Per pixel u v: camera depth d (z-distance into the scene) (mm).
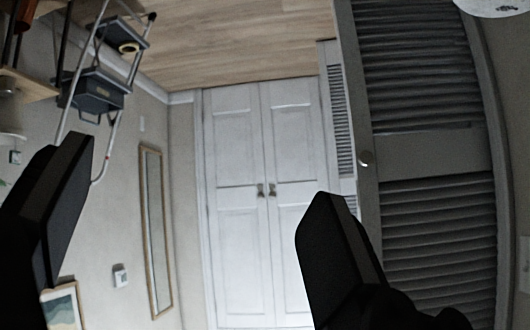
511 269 572
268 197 2800
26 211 57
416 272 720
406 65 823
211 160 2900
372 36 787
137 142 2406
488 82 628
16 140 1050
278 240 2752
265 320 2694
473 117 713
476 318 658
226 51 2294
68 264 1506
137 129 2418
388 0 784
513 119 568
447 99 729
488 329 653
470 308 669
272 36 2122
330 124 2127
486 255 673
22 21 1069
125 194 2177
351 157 2081
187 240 2857
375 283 77
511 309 560
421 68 758
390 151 750
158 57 2267
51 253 63
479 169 693
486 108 672
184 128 2965
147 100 2604
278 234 2757
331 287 86
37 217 57
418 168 731
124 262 2053
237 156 2874
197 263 2824
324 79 2163
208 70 2599
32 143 1341
